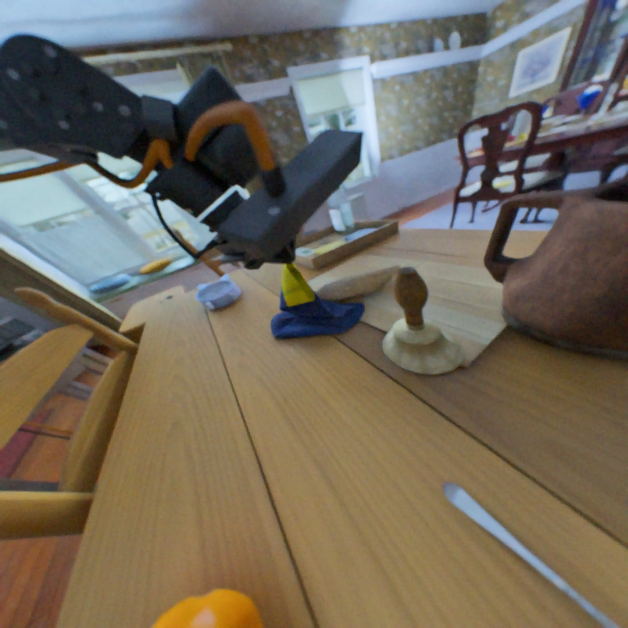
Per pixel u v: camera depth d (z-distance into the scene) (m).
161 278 2.142
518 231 0.419
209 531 0.158
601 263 0.138
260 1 1.359
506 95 2.695
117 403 0.346
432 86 2.534
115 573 0.152
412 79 2.376
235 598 0.111
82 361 0.494
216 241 0.225
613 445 0.138
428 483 0.147
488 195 1.483
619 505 0.118
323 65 1.909
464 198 1.610
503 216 0.194
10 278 1.518
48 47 0.116
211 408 0.256
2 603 0.606
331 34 1.840
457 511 0.132
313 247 0.712
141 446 0.237
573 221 0.146
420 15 2.065
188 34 1.429
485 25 2.475
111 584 0.148
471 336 0.235
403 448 0.168
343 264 0.514
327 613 0.114
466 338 0.235
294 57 1.797
